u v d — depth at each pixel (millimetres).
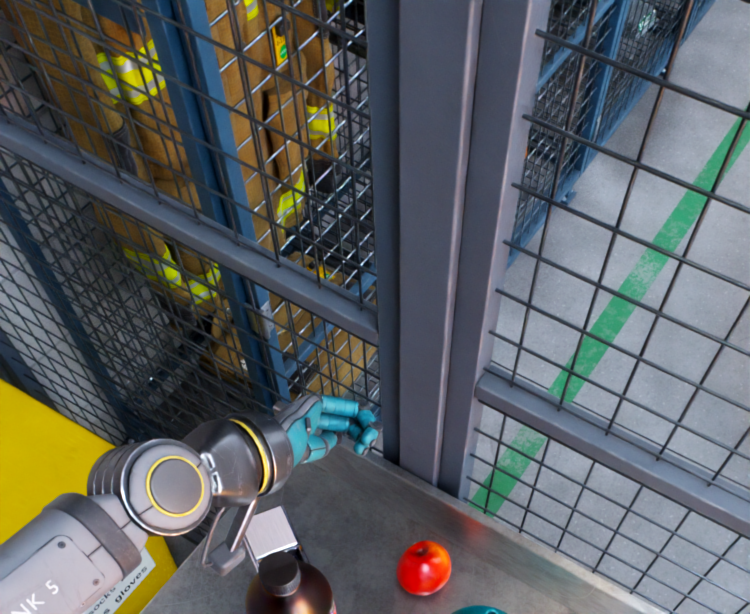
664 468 703
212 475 536
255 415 570
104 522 482
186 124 963
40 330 1666
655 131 2671
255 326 1275
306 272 794
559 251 2433
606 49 2085
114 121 1226
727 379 2234
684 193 2550
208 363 1947
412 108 523
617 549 1994
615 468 723
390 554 980
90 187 847
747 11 2944
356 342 1937
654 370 2243
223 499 546
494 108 501
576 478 2082
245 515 599
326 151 1763
